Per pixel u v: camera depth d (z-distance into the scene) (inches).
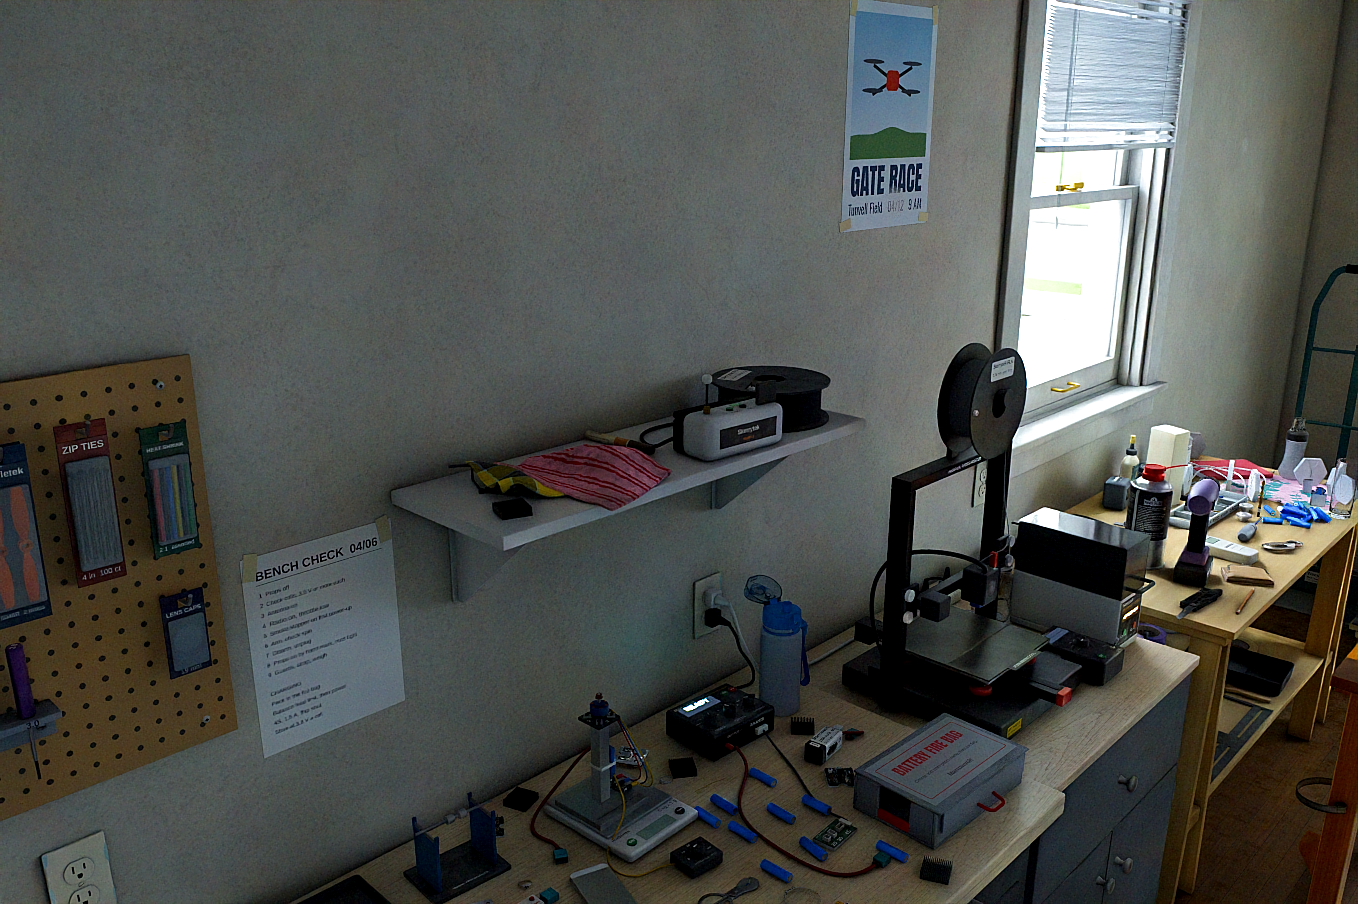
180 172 48.65
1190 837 103.67
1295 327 176.00
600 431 70.36
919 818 64.69
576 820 65.78
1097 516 117.91
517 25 59.69
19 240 44.60
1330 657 131.13
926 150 90.28
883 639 80.89
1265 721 115.01
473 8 57.54
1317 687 129.38
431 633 63.94
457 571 64.11
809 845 64.12
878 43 82.82
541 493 58.18
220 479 52.89
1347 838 88.07
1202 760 100.78
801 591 90.24
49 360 46.35
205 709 53.76
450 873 61.91
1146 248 128.97
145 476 48.53
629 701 77.69
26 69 43.51
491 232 61.26
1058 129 104.60
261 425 53.85
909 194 89.79
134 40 46.16
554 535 69.33
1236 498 122.47
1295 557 106.98
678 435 65.87
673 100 69.05
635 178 68.11
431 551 62.76
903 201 89.38
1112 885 83.74
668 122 69.13
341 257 55.08
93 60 45.19
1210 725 99.35
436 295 59.54
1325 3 155.91
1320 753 128.47
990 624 86.99
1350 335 170.76
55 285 45.93
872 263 88.05
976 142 95.60
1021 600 95.49
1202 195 135.99
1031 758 76.50
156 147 47.70
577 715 74.16
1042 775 74.52
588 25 63.12
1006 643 83.87
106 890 52.60
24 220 44.59
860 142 83.68
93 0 44.72
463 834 65.80
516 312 63.64
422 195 57.67
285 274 53.15
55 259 45.72
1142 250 128.94
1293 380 177.85
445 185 58.54
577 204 65.24
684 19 68.32
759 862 63.42
